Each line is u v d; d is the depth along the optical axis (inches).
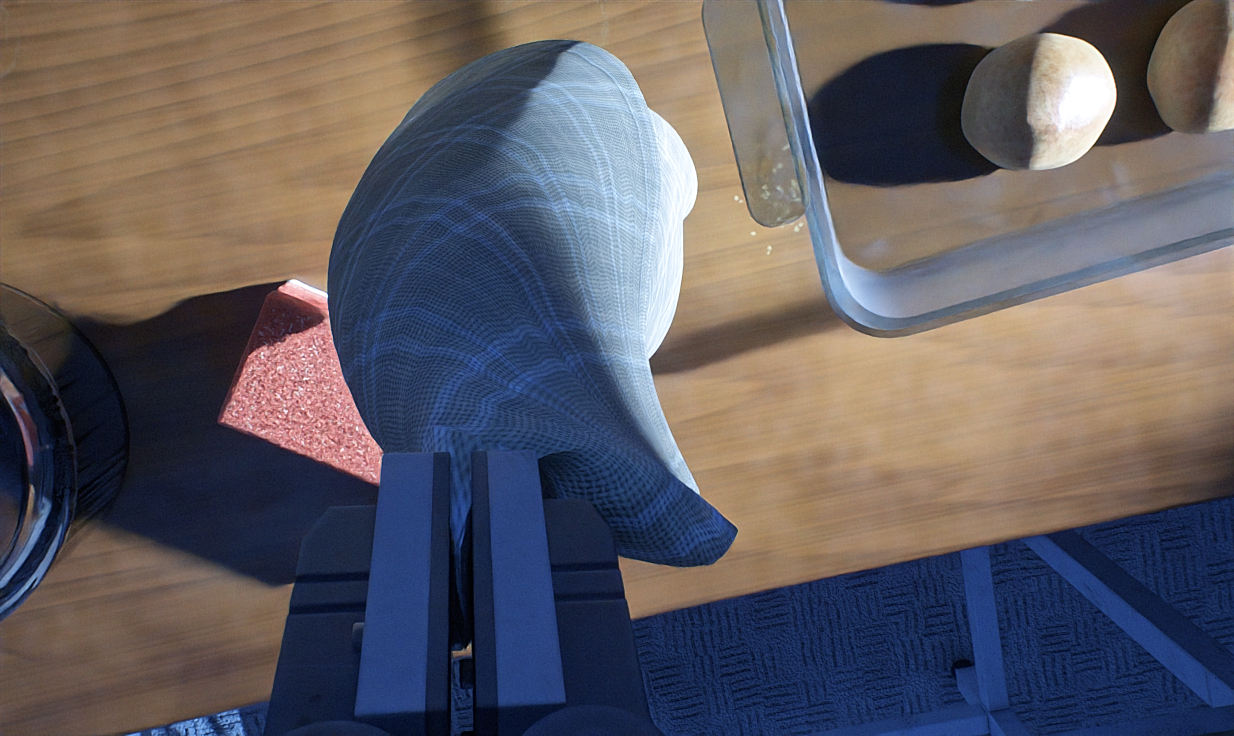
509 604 3.64
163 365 22.45
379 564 3.78
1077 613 61.93
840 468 23.67
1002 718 56.32
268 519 23.22
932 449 23.69
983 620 55.93
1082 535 61.01
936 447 23.68
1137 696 63.11
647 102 21.90
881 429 23.54
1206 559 61.64
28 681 23.65
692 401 23.19
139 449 22.78
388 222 7.65
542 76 9.98
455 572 4.21
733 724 62.25
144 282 22.10
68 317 22.17
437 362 5.46
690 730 62.18
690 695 61.76
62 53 21.17
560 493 4.88
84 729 23.94
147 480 22.92
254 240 22.04
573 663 3.64
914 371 23.31
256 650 23.80
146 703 23.90
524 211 7.51
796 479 23.67
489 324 6.02
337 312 7.70
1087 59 20.37
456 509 4.31
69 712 23.84
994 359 23.35
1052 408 23.64
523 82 9.86
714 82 21.89
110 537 23.12
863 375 23.27
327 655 3.62
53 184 21.64
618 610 3.87
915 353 23.23
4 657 23.52
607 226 9.09
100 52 21.20
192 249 22.02
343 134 21.72
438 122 9.59
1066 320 23.26
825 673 61.91
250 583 23.49
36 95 21.30
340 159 21.81
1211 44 20.49
